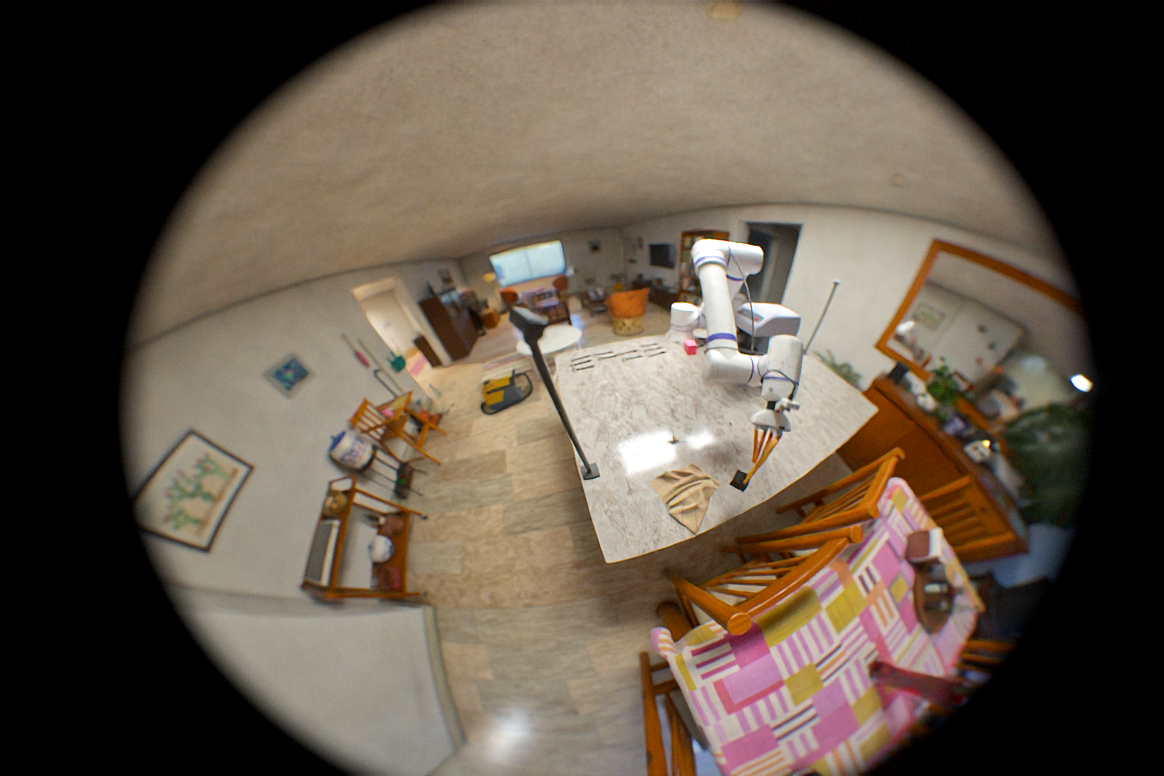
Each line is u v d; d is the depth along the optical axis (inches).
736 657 8.38
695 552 40.45
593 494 25.40
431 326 107.39
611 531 21.52
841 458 48.78
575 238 178.68
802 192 24.55
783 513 42.34
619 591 35.22
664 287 147.10
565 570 40.03
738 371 20.53
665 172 33.56
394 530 35.26
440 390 106.71
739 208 58.21
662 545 19.53
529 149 17.21
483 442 73.70
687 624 19.27
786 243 78.74
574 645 24.32
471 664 16.37
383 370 62.43
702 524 20.66
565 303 126.45
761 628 10.36
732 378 21.40
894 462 13.14
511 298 194.10
